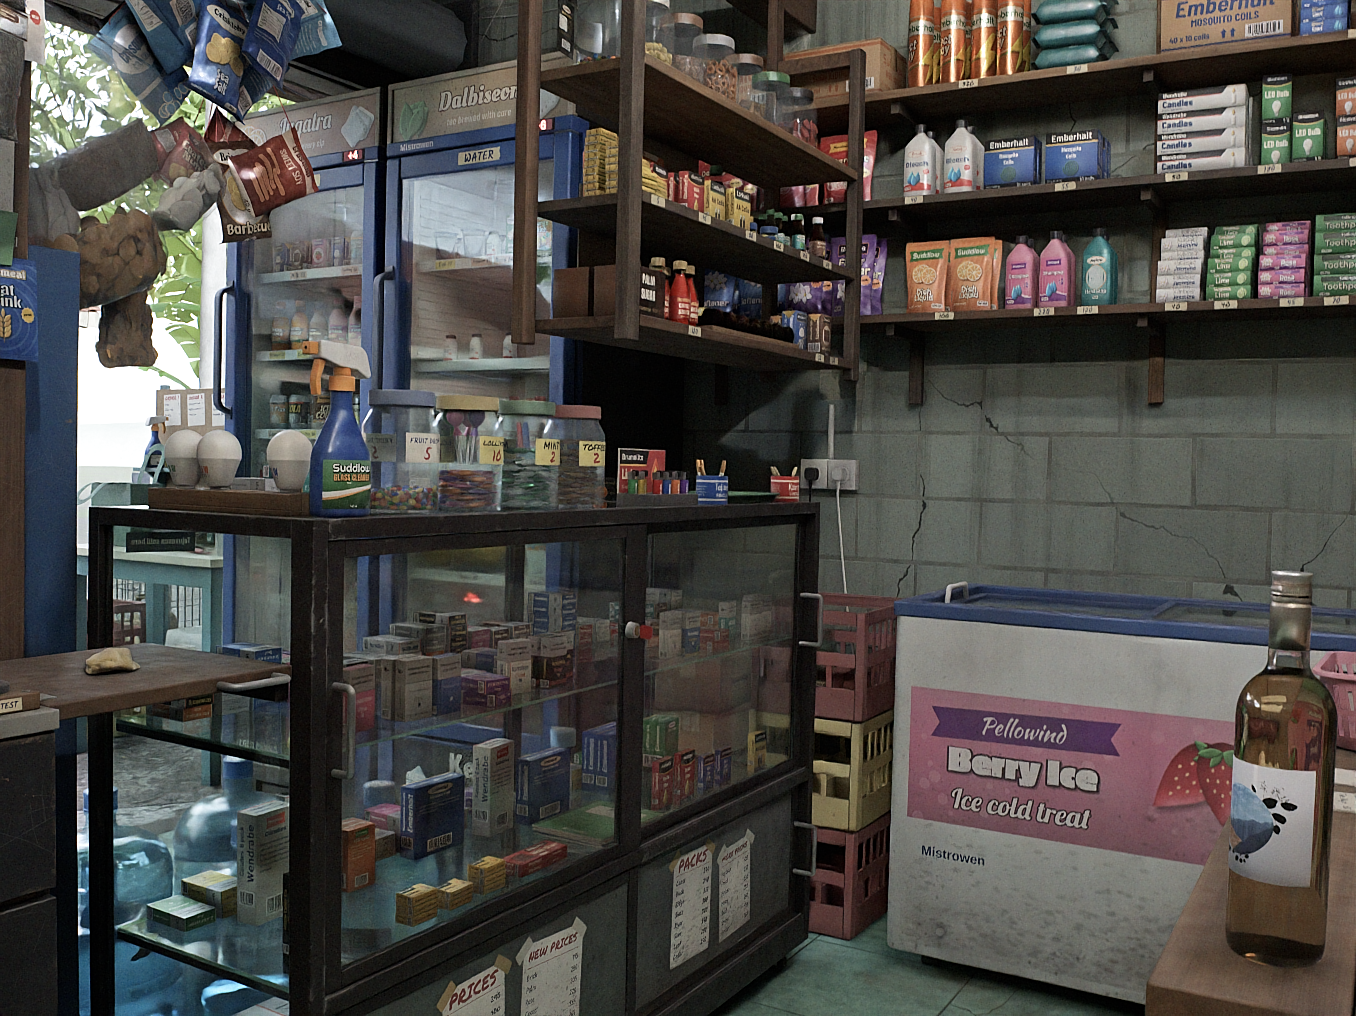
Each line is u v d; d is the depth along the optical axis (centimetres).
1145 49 305.1
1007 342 324.5
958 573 332.3
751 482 364.3
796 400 356.4
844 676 303.2
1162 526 305.1
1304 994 87.2
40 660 147.3
